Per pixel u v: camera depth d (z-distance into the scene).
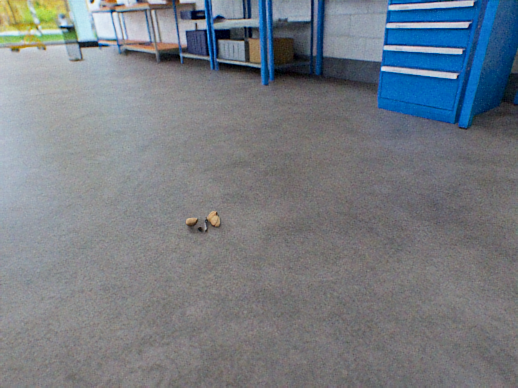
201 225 1.162
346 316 0.791
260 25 3.107
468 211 1.170
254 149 1.789
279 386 0.648
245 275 0.930
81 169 1.644
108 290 0.898
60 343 0.755
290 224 1.145
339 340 0.733
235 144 1.869
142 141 1.983
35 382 0.677
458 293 0.839
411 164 1.539
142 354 0.721
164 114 2.516
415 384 0.641
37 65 5.819
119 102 2.952
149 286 0.906
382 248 1.010
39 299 0.878
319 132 1.994
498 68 2.110
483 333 0.735
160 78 4.034
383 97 2.351
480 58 1.764
